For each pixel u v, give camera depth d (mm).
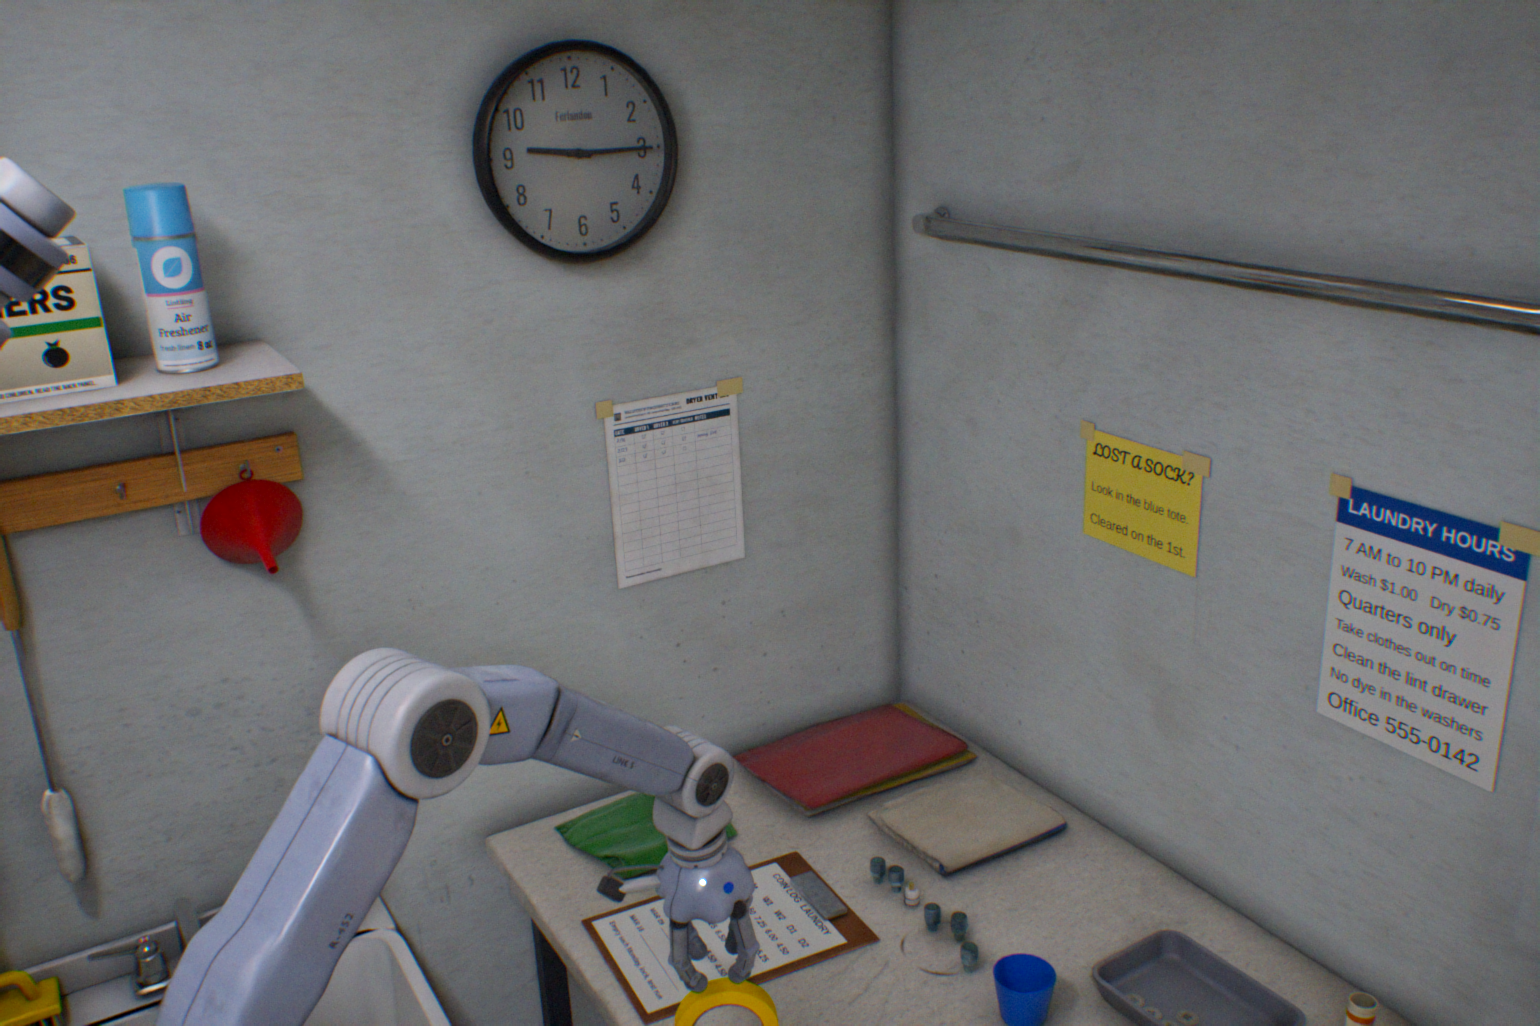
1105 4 1628
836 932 1725
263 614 1751
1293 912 1663
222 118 1572
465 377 1804
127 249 1558
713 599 2104
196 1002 929
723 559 2091
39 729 1604
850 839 1931
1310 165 1427
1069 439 1841
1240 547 1617
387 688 992
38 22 1455
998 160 1851
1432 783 1452
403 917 1975
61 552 1608
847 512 2192
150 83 1525
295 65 1596
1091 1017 1564
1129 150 1642
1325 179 1415
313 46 1601
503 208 1728
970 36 1849
